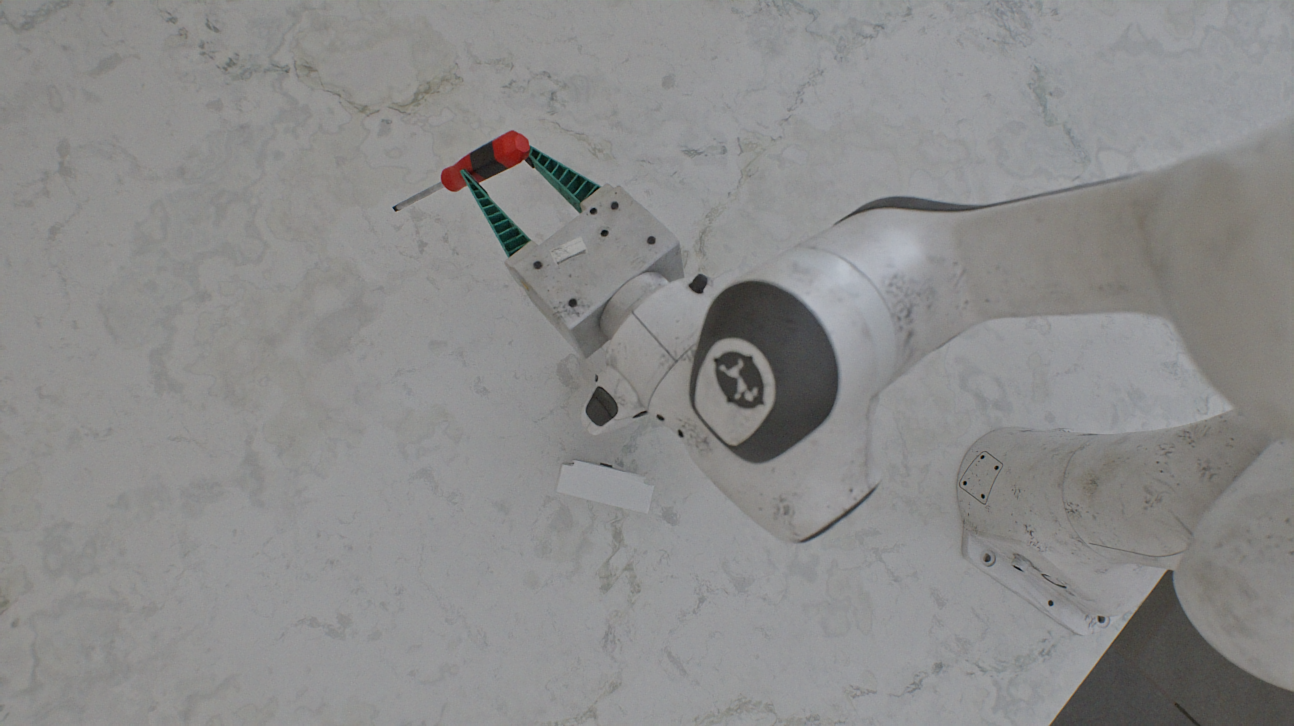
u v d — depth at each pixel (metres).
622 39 0.795
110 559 0.646
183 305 0.695
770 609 0.693
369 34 0.767
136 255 0.700
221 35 0.751
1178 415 0.772
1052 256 0.331
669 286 0.451
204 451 0.671
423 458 0.689
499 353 0.715
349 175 0.735
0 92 0.717
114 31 0.741
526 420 0.705
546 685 0.661
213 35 0.750
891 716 0.685
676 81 0.791
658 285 0.471
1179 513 0.504
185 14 0.752
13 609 0.631
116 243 0.700
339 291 0.712
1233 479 0.491
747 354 0.344
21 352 0.673
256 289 0.704
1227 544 0.393
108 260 0.696
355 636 0.653
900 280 0.361
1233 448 0.484
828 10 0.827
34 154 0.709
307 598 0.656
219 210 0.716
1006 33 0.844
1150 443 0.530
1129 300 0.309
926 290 0.369
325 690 0.643
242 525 0.662
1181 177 0.237
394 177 0.740
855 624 0.698
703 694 0.672
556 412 0.710
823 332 0.328
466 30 0.779
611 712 0.662
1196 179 0.216
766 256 0.762
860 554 0.711
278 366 0.692
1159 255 0.235
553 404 0.711
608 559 0.688
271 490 0.670
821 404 0.338
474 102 0.764
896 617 0.703
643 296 0.461
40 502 0.650
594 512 0.695
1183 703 1.470
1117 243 0.300
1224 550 0.392
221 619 0.646
